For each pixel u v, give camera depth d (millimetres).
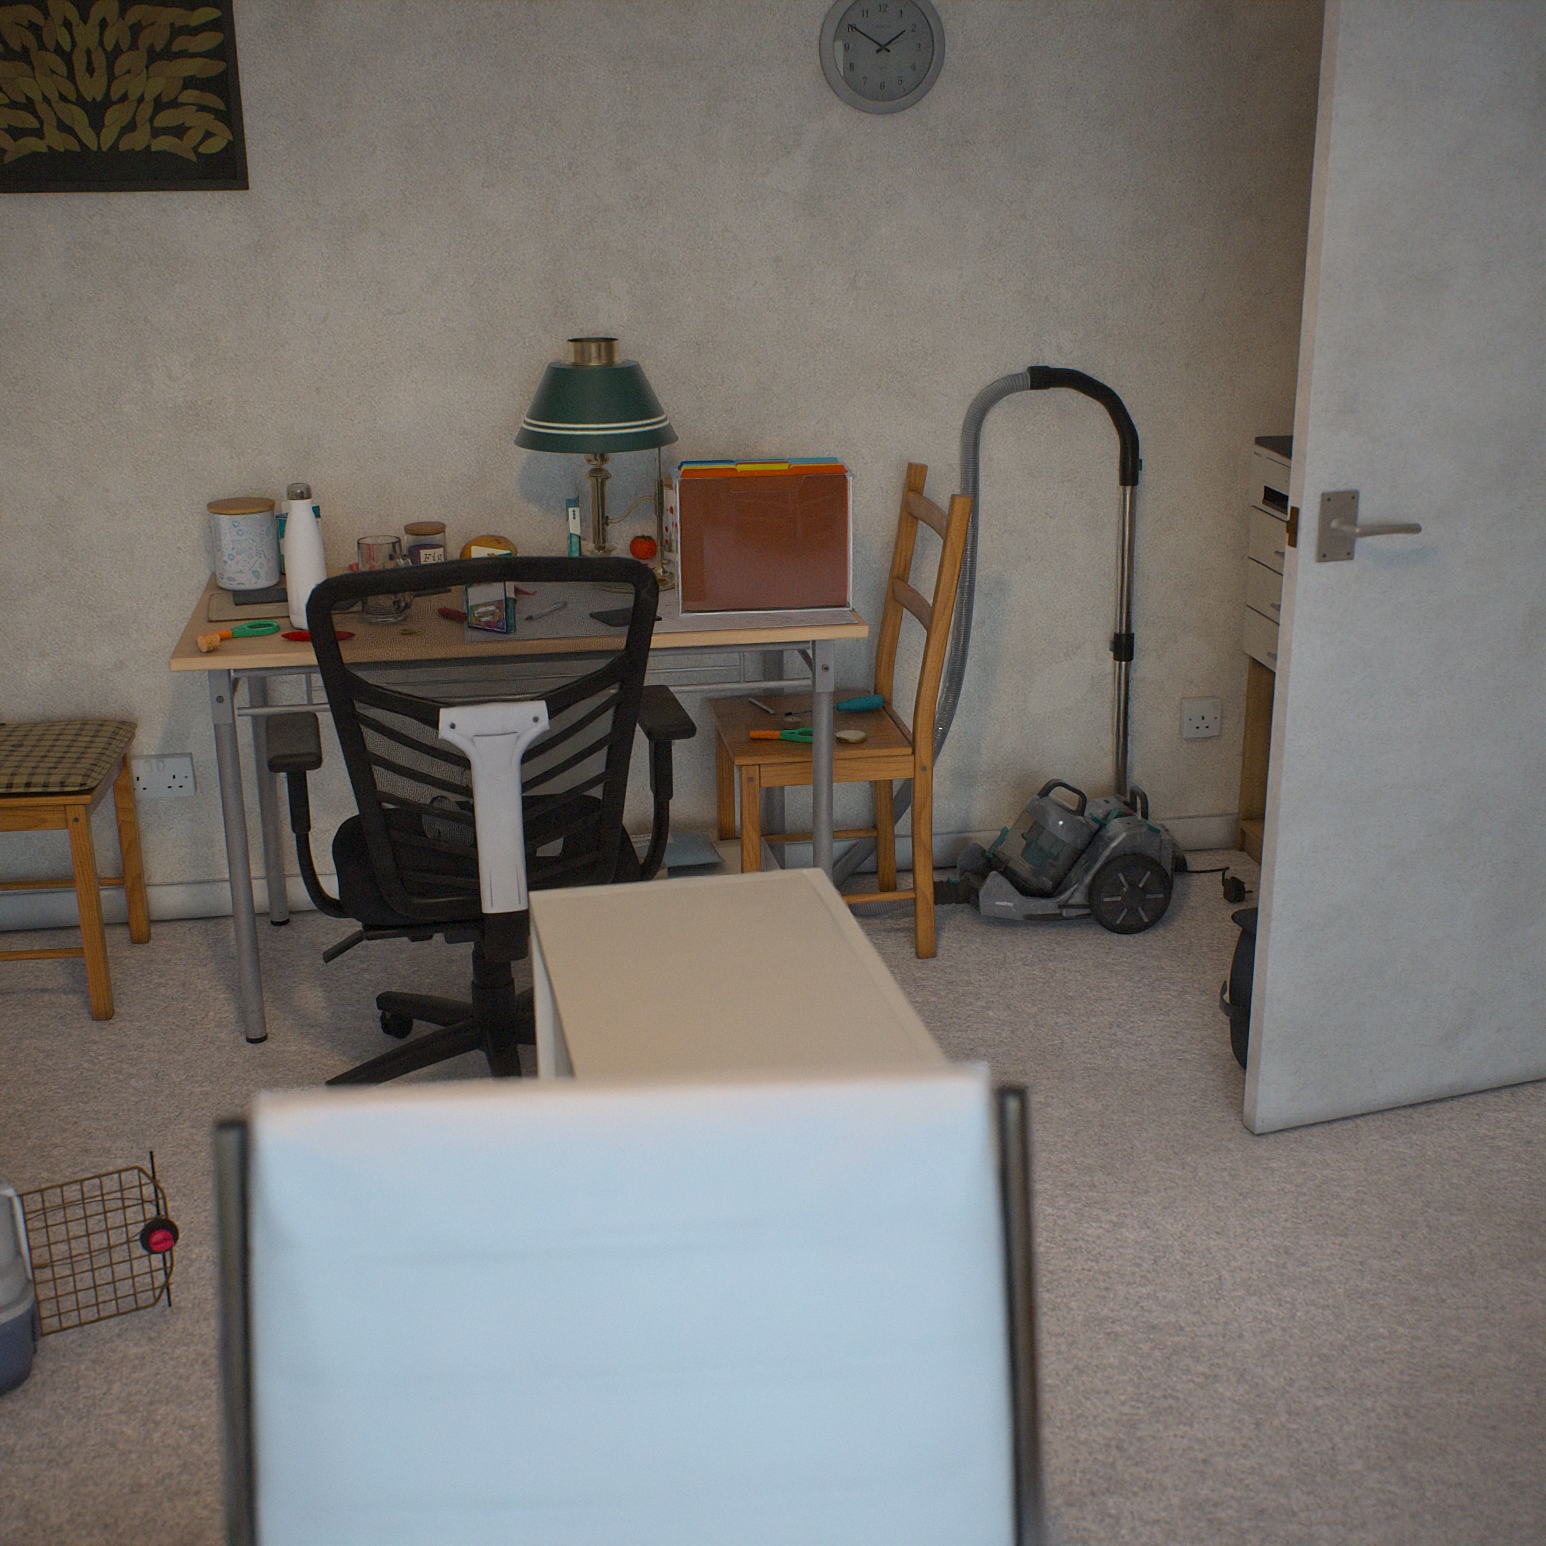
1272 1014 3194
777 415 4079
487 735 2954
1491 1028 3363
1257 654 4290
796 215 3959
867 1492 1124
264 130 3749
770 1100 1113
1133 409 4200
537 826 3087
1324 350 2859
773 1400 1102
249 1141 1132
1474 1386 2627
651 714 3218
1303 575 2962
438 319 3909
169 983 3877
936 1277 1109
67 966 3958
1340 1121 3315
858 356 4068
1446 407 2958
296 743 3083
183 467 3918
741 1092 1118
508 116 3812
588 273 3928
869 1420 1111
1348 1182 3127
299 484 3462
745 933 2161
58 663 3997
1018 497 4219
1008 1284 1171
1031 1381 1177
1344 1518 2383
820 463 3567
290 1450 1103
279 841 4095
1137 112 4006
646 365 4003
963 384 4123
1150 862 4018
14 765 3624
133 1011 3757
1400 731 3110
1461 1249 2942
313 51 3720
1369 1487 2436
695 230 3936
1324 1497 2419
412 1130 1096
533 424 3671
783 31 3846
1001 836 4098
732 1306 1093
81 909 3645
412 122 3787
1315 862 3131
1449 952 3280
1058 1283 2864
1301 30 4008
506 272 3902
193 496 3938
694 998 2004
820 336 4043
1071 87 3969
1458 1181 3128
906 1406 1113
